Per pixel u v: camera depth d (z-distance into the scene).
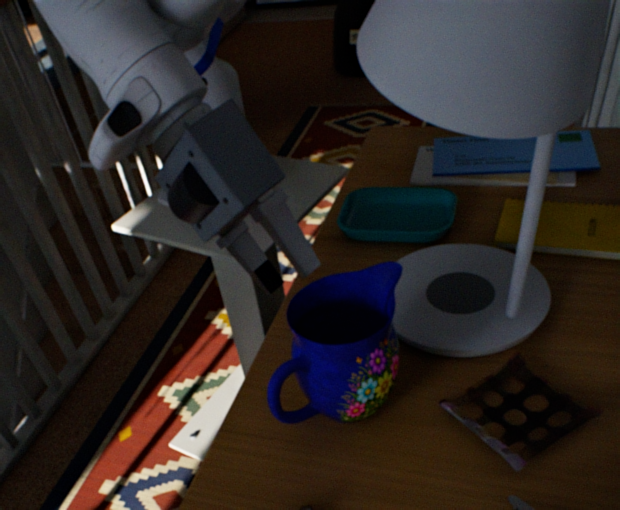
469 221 0.792
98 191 2.867
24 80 2.574
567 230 0.731
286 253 0.597
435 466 0.548
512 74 0.424
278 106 3.076
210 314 2.025
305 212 1.107
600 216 0.740
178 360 1.895
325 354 0.508
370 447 0.572
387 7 0.452
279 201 0.575
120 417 1.765
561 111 0.454
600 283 0.678
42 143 2.796
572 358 0.611
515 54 0.416
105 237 1.945
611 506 0.498
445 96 0.442
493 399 0.590
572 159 0.835
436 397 0.601
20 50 1.533
